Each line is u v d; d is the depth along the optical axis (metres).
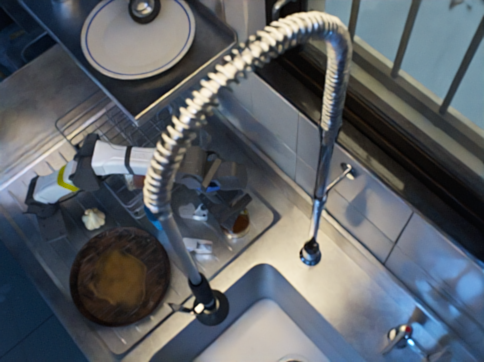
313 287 1.422
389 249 1.245
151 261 1.493
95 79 1.143
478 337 1.176
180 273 1.476
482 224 0.973
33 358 2.268
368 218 1.224
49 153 1.674
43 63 1.472
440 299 1.203
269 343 1.663
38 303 2.366
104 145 1.228
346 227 1.370
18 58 1.838
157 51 1.146
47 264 1.520
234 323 1.698
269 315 1.699
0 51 2.623
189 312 1.017
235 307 1.610
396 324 1.365
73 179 1.263
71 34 1.193
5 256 2.474
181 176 1.220
